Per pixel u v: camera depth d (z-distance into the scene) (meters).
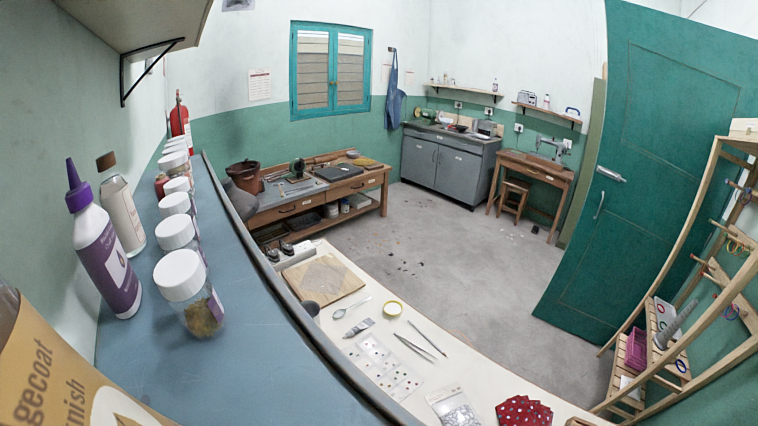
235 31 1.415
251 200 0.580
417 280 1.823
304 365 0.115
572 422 0.242
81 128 0.109
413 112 3.065
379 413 0.091
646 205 0.690
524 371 1.036
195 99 1.454
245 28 1.459
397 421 0.083
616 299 0.899
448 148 2.738
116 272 0.098
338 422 0.085
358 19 2.105
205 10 0.207
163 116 0.956
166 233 0.129
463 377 0.466
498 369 0.469
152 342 0.097
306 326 0.132
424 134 2.928
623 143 0.730
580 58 1.551
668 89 0.404
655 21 0.299
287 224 2.226
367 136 2.841
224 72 1.530
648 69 0.458
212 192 0.309
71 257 0.076
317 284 0.737
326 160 2.461
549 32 1.686
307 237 2.279
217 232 0.224
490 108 2.638
